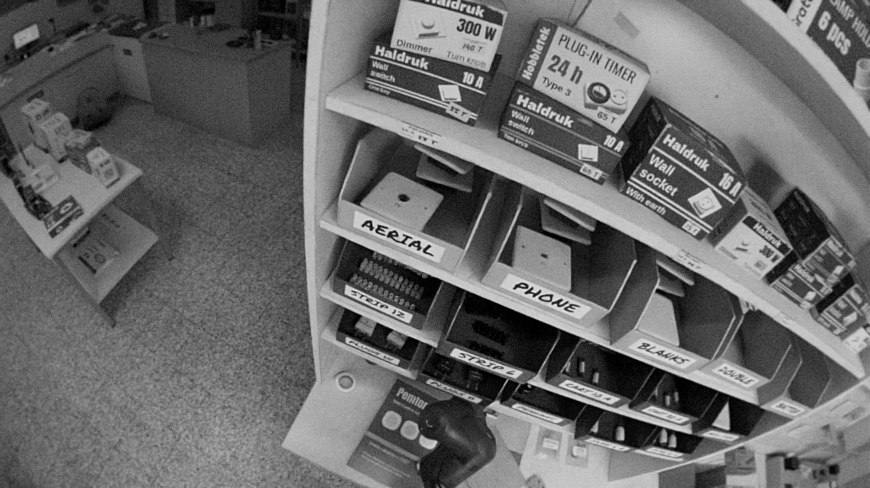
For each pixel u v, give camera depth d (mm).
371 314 561
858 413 479
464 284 430
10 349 1155
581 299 386
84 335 1461
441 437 623
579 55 253
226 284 1994
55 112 2233
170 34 2446
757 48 220
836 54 124
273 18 4104
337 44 283
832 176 310
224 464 1337
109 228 1730
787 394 402
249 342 1802
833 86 116
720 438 497
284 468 1417
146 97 2939
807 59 119
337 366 979
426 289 614
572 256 496
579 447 935
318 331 672
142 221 2102
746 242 281
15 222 1674
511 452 905
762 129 344
